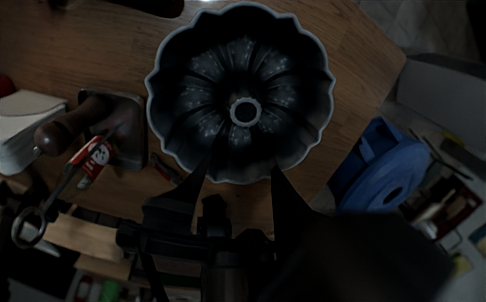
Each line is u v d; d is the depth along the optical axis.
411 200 2.652
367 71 0.288
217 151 0.320
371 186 0.565
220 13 0.139
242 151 0.333
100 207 0.415
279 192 0.157
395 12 0.748
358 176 0.598
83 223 0.605
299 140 0.281
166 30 0.208
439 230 2.653
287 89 0.289
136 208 0.433
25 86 0.180
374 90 0.315
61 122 0.151
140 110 0.250
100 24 0.174
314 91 0.243
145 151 0.328
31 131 0.151
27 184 0.315
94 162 0.232
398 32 0.834
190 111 0.280
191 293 1.254
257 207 0.493
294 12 0.217
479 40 0.776
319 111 0.250
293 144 0.295
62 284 1.054
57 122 0.149
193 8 0.196
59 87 0.208
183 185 0.105
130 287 1.110
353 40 0.249
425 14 0.732
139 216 0.458
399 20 0.780
